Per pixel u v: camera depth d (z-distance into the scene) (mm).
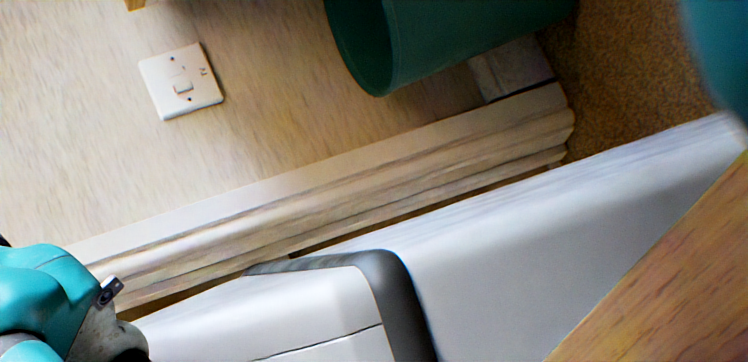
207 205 2118
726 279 401
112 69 2181
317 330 1174
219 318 1216
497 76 2215
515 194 1381
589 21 2080
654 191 1211
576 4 2097
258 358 1200
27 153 2135
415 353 1168
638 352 458
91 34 2193
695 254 411
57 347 946
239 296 1267
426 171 2168
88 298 958
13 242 2099
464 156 2176
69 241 2106
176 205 2133
